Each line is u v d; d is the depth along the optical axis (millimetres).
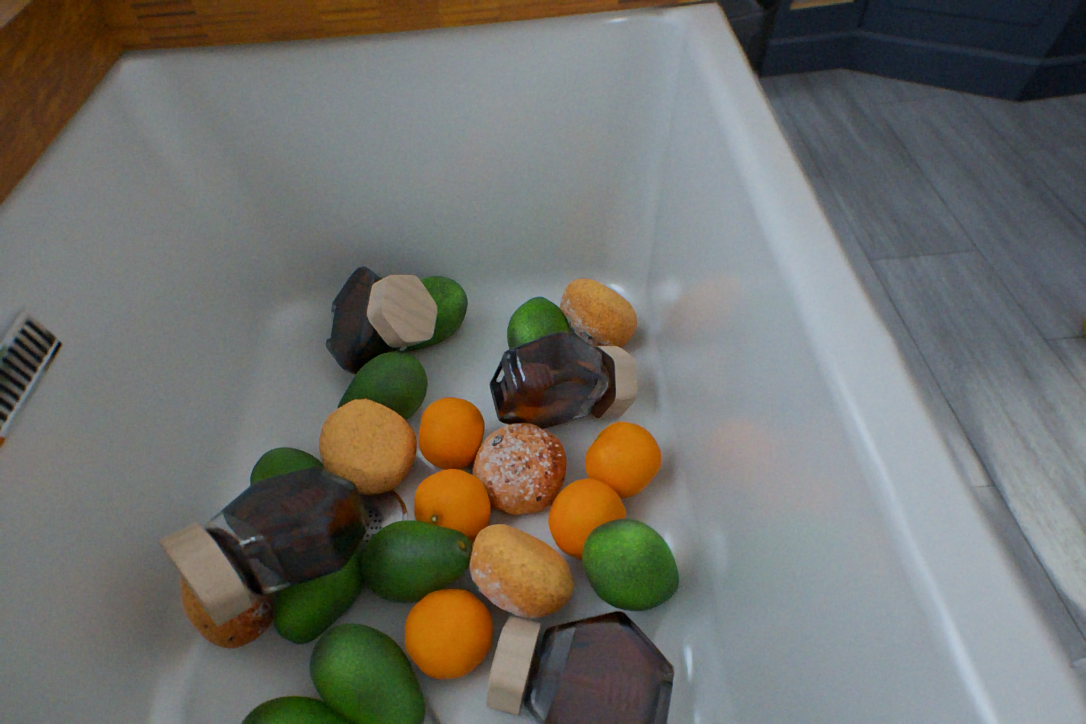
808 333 208
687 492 397
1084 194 1590
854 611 185
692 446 380
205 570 287
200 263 443
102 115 357
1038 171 1662
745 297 268
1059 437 1179
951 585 148
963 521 157
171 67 383
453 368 511
